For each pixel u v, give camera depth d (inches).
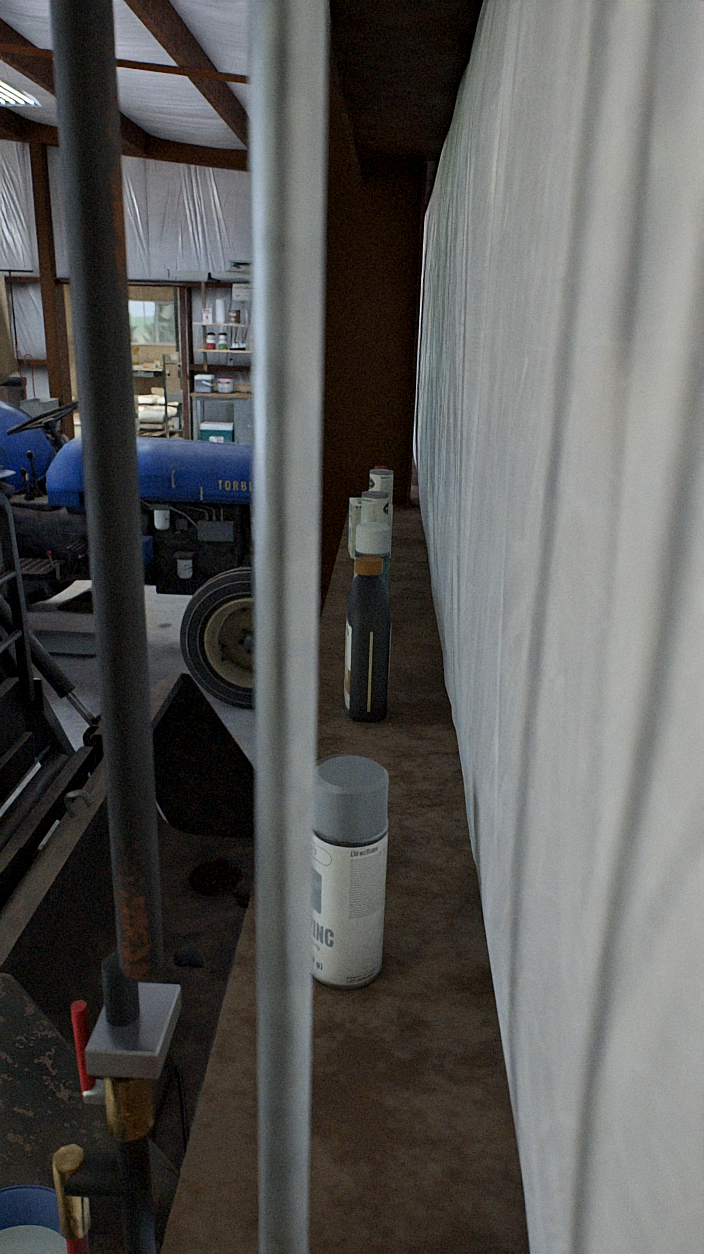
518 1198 23.31
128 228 436.73
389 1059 27.60
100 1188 23.11
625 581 10.32
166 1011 21.89
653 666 9.24
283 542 9.15
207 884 111.95
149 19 211.20
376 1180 23.69
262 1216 12.67
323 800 28.39
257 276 8.42
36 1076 65.36
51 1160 68.10
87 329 15.98
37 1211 63.87
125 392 16.56
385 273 104.08
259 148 8.04
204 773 121.48
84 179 15.14
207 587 158.68
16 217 437.60
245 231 434.57
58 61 14.66
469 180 38.62
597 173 12.90
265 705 9.86
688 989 7.56
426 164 97.57
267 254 8.30
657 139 9.75
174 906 109.57
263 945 10.96
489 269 29.43
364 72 65.94
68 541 181.23
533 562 17.62
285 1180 12.15
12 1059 64.93
